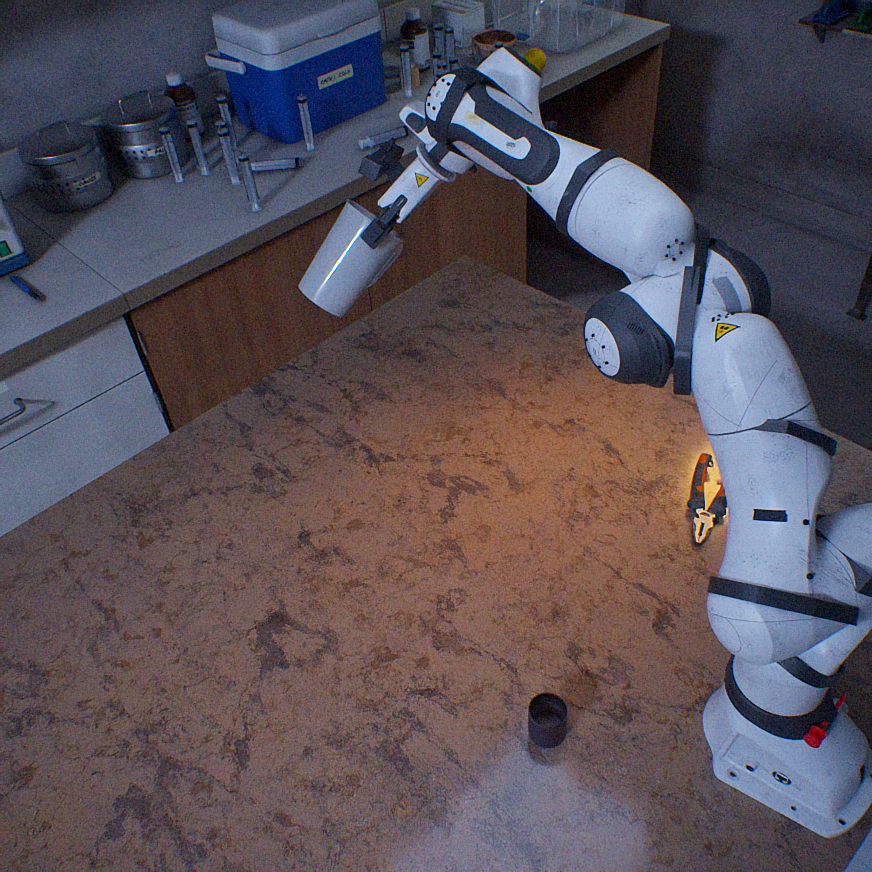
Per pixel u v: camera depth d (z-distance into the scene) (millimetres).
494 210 2382
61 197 1915
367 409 1683
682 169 3596
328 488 1538
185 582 1408
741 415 862
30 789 1171
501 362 1757
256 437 1649
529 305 1893
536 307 1885
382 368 1772
